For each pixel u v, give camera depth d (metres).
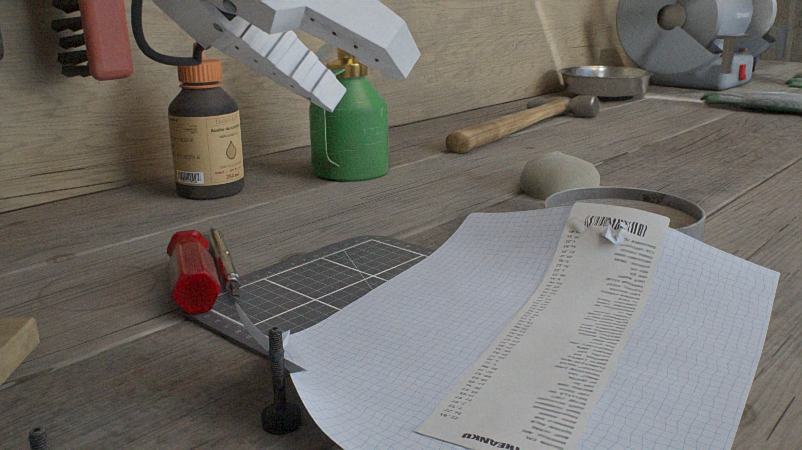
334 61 0.708
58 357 0.386
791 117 1.020
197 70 0.637
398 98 0.981
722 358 0.373
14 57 0.617
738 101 1.068
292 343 0.383
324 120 0.673
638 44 1.233
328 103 0.351
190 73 0.638
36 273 0.500
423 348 0.384
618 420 0.321
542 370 0.359
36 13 0.623
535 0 1.171
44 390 0.355
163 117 0.732
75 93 0.662
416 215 0.613
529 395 0.338
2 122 0.621
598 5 1.321
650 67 1.228
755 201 0.639
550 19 1.214
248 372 0.370
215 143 0.648
